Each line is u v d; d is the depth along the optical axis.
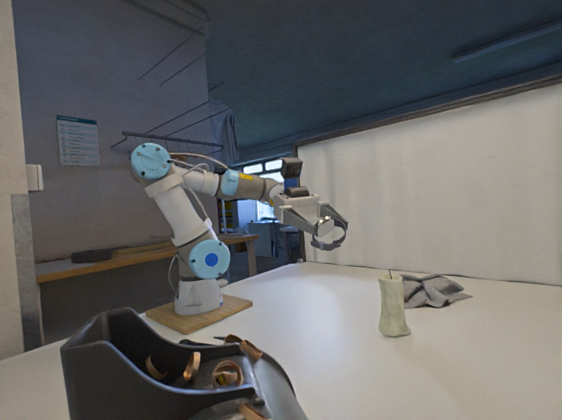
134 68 2.041
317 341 0.563
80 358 0.162
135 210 1.996
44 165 1.631
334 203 1.206
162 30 2.218
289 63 3.487
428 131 0.952
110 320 0.226
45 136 1.641
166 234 2.158
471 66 3.973
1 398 0.457
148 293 2.035
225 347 0.251
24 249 0.764
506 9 2.752
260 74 3.720
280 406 0.199
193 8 2.364
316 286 0.924
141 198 2.032
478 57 3.716
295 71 3.712
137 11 2.079
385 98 5.011
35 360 0.574
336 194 1.195
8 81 0.758
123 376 0.168
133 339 0.230
